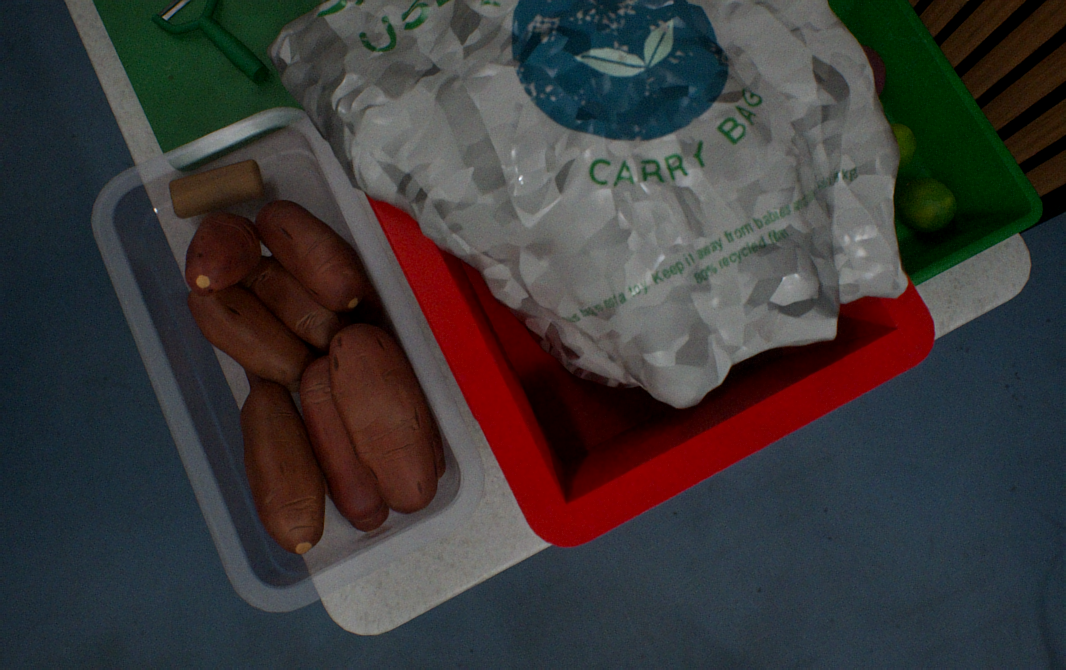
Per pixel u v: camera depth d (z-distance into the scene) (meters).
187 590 1.350
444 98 0.439
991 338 1.477
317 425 0.525
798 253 0.417
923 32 0.695
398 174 0.451
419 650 1.338
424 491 0.494
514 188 0.425
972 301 0.721
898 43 0.715
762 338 0.442
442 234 0.458
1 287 1.455
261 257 0.604
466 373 0.475
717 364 0.444
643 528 1.389
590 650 1.344
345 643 1.338
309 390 0.531
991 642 1.362
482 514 0.671
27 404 1.411
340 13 0.511
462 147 0.433
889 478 1.418
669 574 1.374
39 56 1.556
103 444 1.399
